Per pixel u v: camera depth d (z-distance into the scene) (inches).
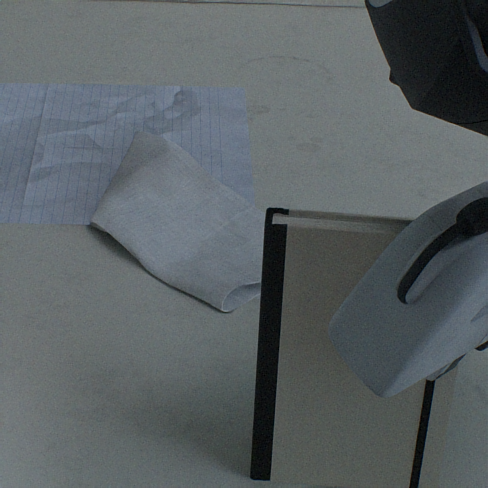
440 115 13.74
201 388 27.57
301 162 36.29
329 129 38.10
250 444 26.09
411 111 39.40
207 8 45.77
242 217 32.66
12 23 44.02
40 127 37.43
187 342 28.94
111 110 38.53
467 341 19.94
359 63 42.26
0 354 28.23
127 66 41.28
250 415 26.87
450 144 37.66
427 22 12.69
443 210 18.36
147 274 31.19
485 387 27.96
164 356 28.46
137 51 42.32
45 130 37.28
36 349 28.45
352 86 40.72
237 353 28.68
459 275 17.94
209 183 33.60
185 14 45.21
